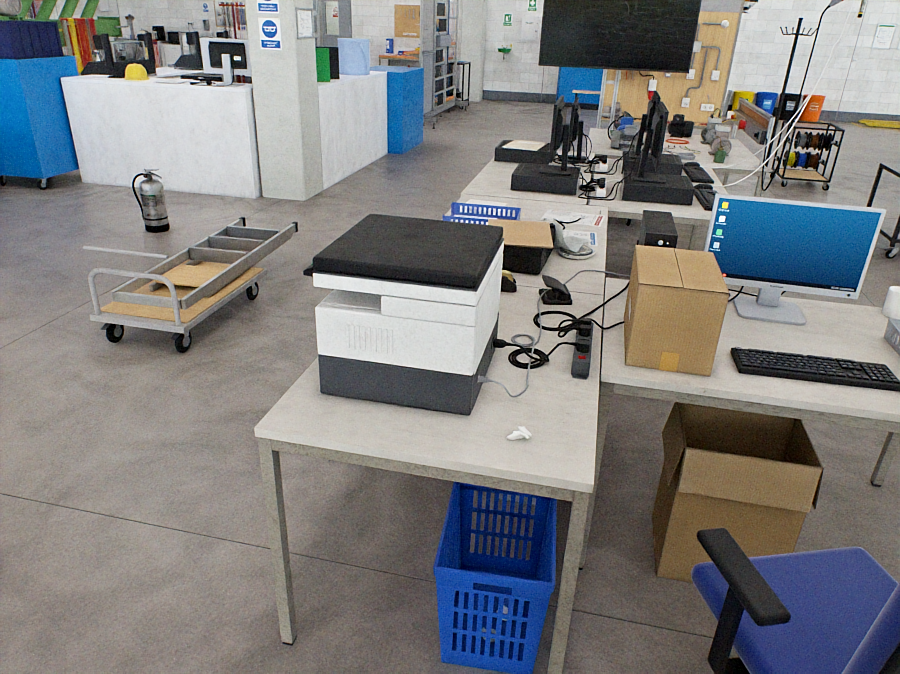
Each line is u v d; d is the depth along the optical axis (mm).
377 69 8476
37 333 3614
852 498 2573
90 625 1929
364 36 14684
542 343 2025
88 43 9936
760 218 2167
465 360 1569
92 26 9975
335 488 2524
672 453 2061
